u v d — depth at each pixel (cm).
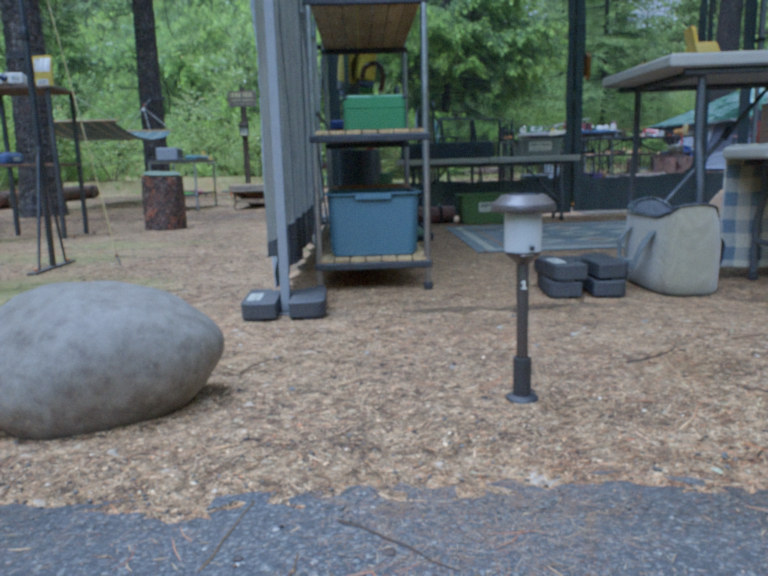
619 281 205.4
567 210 502.6
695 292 204.2
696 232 200.9
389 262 226.9
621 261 208.5
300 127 314.5
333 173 492.6
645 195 503.0
